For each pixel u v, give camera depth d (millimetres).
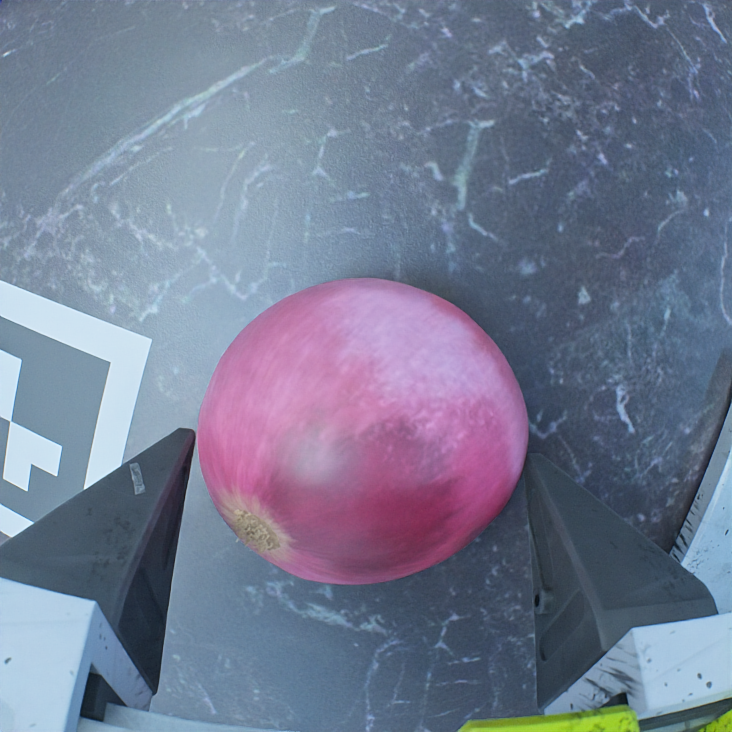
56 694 58
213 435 115
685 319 164
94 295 171
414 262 166
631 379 167
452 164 162
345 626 180
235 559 179
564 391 168
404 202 164
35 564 83
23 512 181
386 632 180
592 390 168
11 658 61
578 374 168
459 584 177
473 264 165
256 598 180
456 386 109
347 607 179
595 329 166
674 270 163
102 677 70
